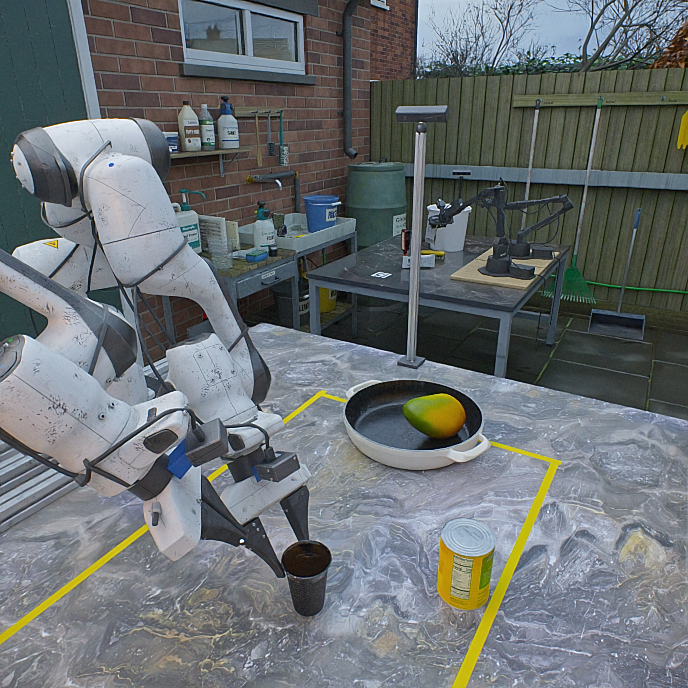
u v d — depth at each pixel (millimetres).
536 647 703
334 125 4249
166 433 545
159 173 832
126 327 630
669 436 1156
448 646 705
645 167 3801
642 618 741
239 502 716
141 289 763
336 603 769
